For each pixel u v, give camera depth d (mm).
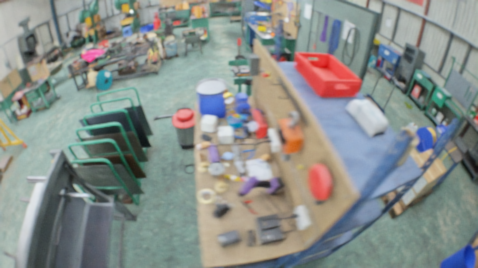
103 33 7856
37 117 3287
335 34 1309
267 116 1617
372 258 1513
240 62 2604
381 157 764
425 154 1763
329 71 1349
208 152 1549
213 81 1816
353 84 1053
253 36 5296
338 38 2387
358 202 625
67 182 1177
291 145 992
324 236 877
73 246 1057
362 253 1584
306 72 1216
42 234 714
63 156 1134
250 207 1216
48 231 786
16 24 3924
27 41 4213
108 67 5017
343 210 645
